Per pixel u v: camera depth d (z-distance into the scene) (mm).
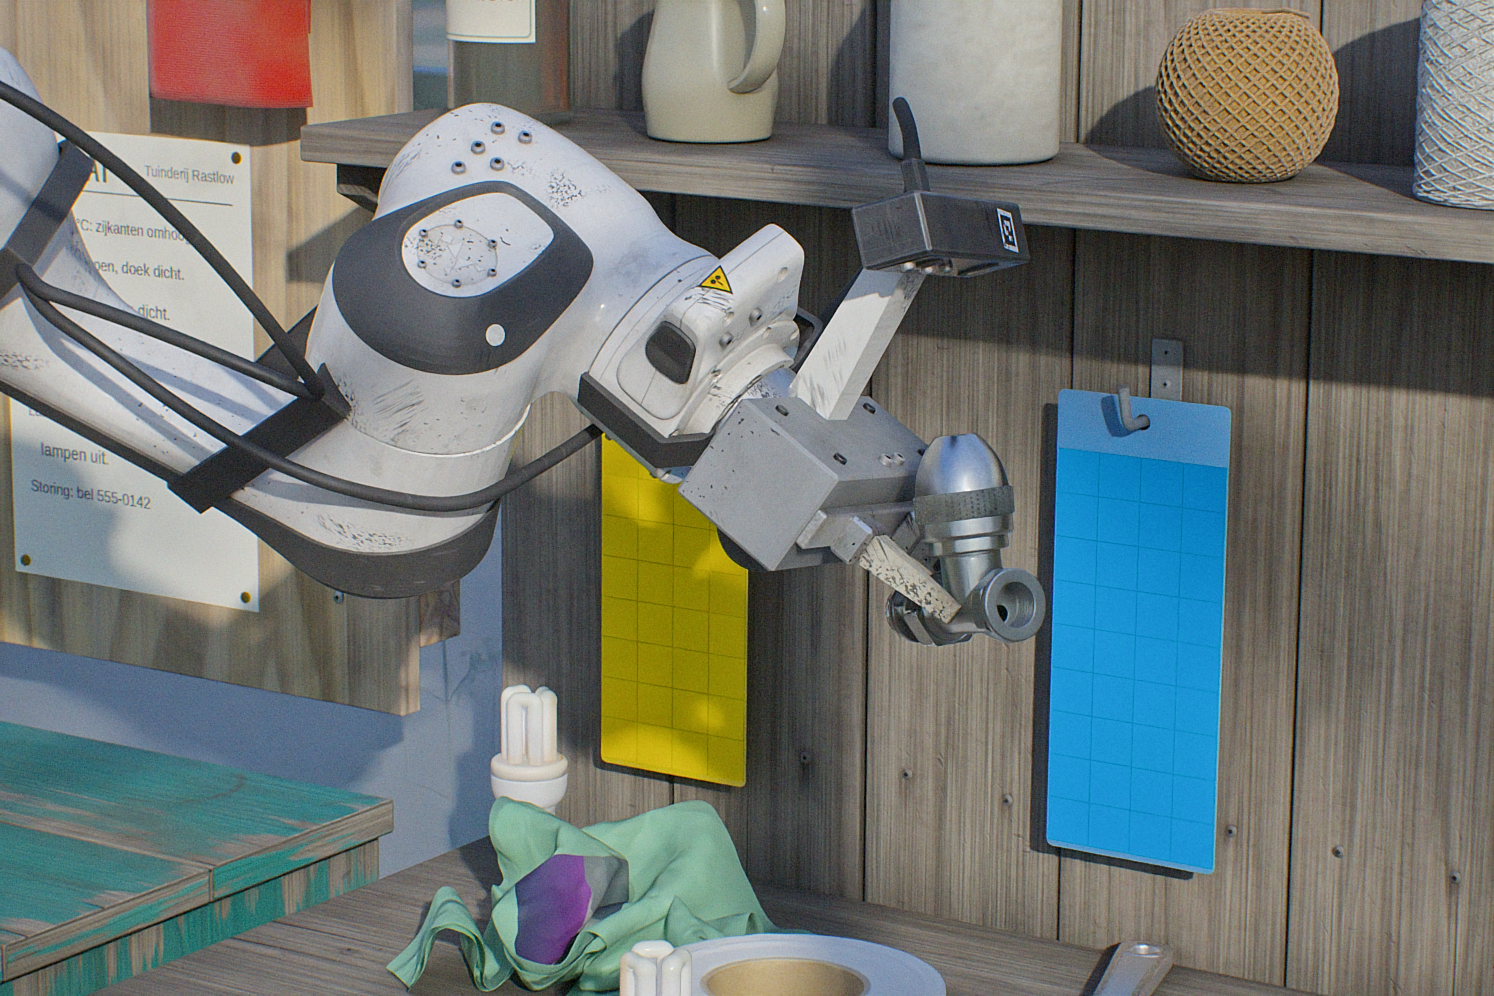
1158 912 1998
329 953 2001
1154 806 1954
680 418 1524
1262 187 1756
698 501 1492
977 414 2007
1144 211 1731
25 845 2192
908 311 2021
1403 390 1869
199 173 2308
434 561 1561
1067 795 1982
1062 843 1989
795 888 2121
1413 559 1882
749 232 2069
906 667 2059
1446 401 1858
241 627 2352
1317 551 1910
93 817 2248
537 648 2199
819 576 2081
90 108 2349
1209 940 1983
